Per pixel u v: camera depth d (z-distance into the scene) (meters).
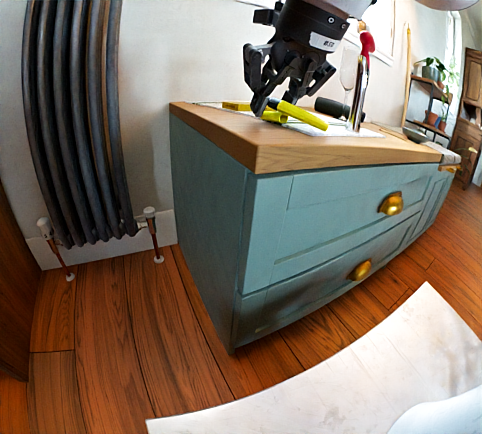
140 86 0.513
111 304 0.560
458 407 0.057
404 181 0.388
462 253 0.847
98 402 0.301
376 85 0.895
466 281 0.658
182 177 0.531
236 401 0.158
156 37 0.451
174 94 0.572
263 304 0.368
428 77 0.880
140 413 0.312
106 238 0.577
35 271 0.536
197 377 0.421
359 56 0.250
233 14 0.492
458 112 1.836
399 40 0.787
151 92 0.538
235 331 0.377
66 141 0.390
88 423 0.243
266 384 0.417
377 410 0.132
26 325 0.372
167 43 0.475
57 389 0.282
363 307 0.616
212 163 0.309
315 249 0.332
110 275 0.655
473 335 0.172
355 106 0.302
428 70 0.853
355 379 0.172
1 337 0.237
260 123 0.295
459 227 1.109
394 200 0.378
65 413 0.237
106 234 0.571
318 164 0.237
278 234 0.265
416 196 0.515
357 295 0.661
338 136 0.286
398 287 0.681
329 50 0.177
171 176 0.709
